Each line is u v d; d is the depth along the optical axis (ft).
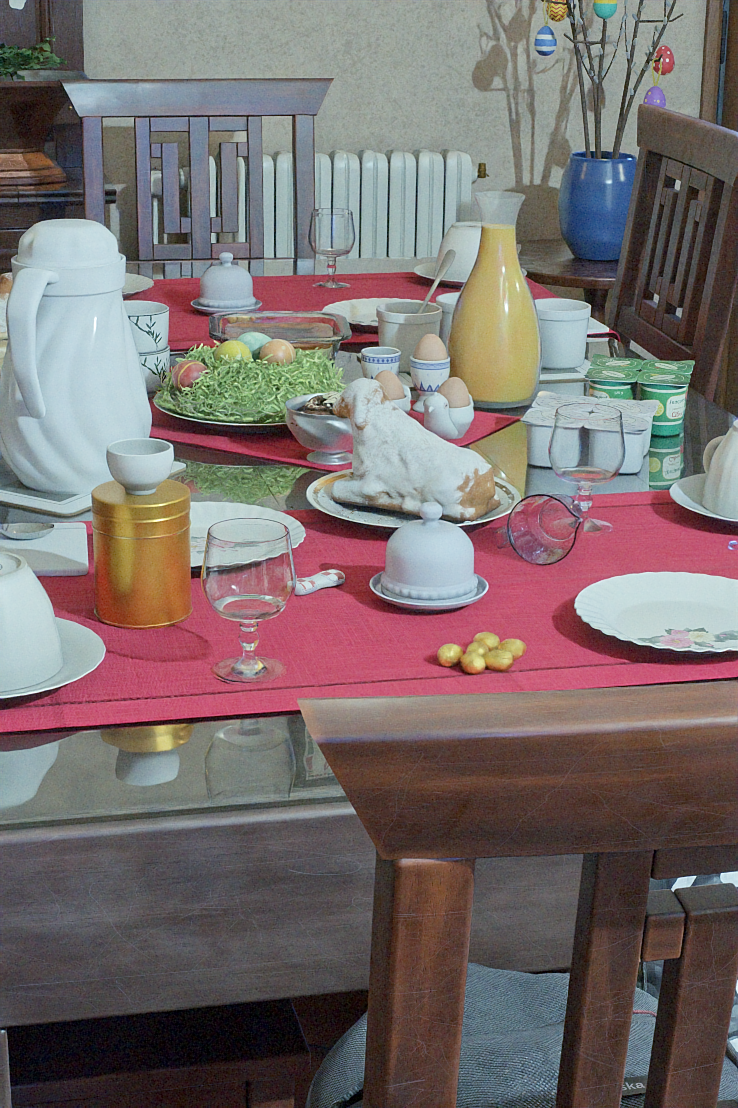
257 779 4.794
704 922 2.941
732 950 2.978
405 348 8.645
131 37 13.009
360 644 5.587
